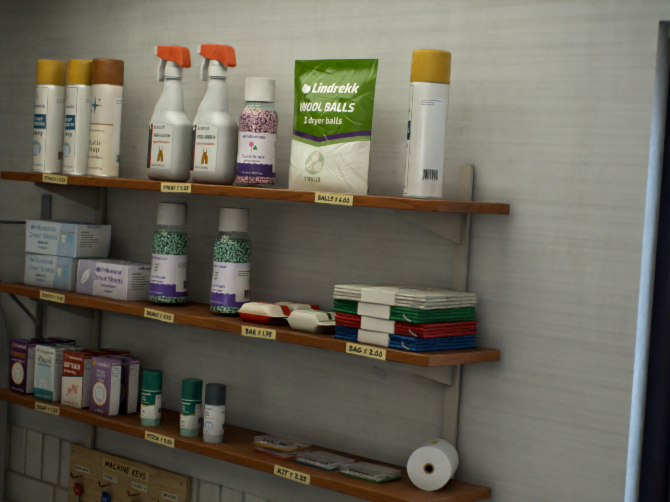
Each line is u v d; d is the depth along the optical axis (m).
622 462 2.100
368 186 2.325
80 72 2.816
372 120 2.451
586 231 2.144
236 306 2.500
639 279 2.079
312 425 2.556
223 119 2.538
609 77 2.114
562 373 2.175
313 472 2.293
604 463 2.122
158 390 2.621
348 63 2.340
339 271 2.508
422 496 2.163
